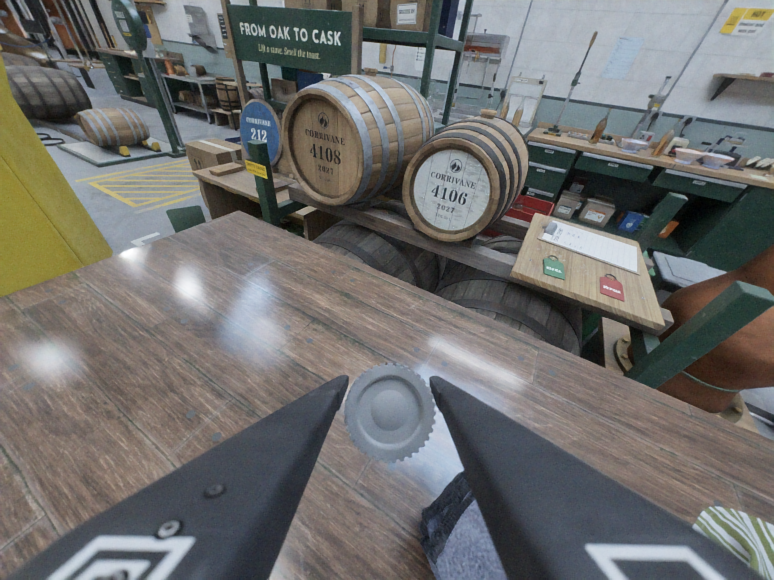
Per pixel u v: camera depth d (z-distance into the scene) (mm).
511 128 874
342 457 376
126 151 3394
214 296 586
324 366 482
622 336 1217
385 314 594
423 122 1068
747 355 793
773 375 782
